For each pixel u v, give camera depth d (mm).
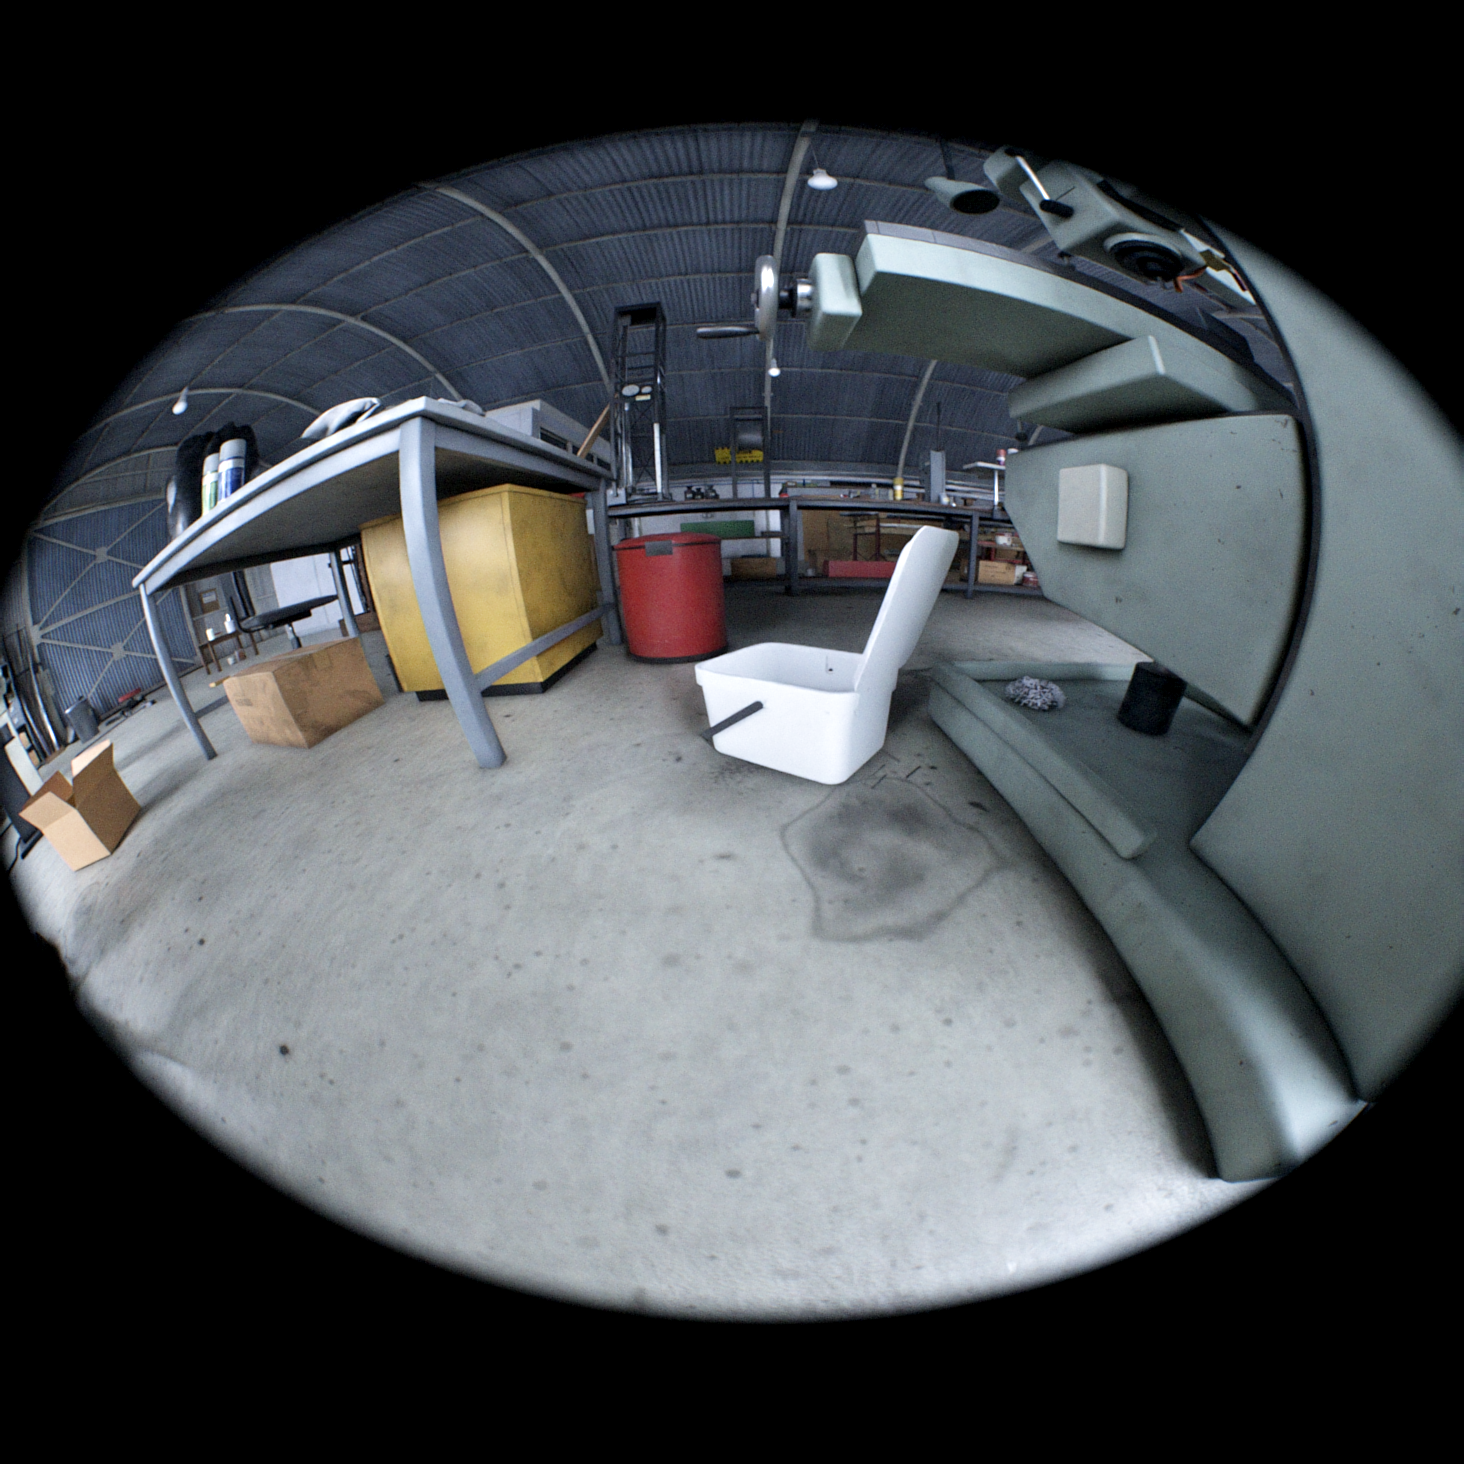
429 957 305
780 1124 174
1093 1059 184
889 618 456
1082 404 313
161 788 465
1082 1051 196
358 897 362
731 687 615
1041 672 786
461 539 772
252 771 620
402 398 3548
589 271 1826
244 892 298
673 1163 130
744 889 440
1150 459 306
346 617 1310
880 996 299
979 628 1682
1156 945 240
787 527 2614
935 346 309
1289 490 151
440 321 1996
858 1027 268
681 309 3026
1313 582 176
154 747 701
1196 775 435
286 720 694
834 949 357
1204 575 304
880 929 377
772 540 8223
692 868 472
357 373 2365
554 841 510
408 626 876
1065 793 420
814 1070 227
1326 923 116
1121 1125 99
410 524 437
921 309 218
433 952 313
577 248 1262
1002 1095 174
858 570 2537
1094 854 359
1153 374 173
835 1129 167
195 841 349
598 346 3666
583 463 931
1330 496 98
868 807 577
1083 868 372
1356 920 87
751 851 500
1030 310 171
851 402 5415
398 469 555
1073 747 535
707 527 2347
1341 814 138
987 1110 163
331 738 801
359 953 282
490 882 428
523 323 2691
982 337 260
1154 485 322
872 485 6748
